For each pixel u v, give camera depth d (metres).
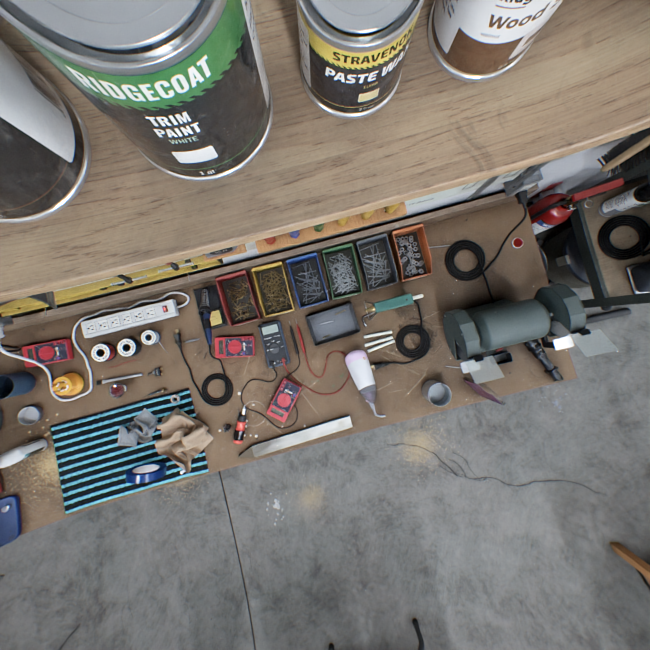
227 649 2.227
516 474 2.257
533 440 2.264
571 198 1.413
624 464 2.260
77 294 1.126
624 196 1.535
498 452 2.262
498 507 2.250
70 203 0.296
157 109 0.206
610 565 2.241
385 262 1.388
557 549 2.243
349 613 2.231
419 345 1.388
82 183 0.294
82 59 0.176
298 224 0.297
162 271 1.003
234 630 2.229
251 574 2.239
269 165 0.297
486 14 0.250
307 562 2.241
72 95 0.299
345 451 2.263
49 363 1.378
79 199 0.296
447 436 2.266
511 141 0.297
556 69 0.299
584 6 0.300
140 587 2.239
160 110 0.207
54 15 0.172
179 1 0.172
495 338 1.182
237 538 2.246
